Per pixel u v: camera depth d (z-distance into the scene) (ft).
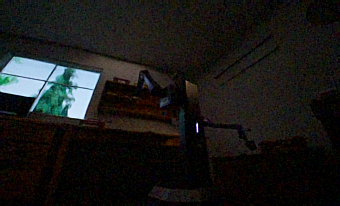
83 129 4.052
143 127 6.774
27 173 2.814
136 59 8.490
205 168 3.054
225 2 5.242
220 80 7.513
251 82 5.664
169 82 9.045
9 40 5.846
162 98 4.291
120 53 7.973
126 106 6.862
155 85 4.137
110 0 5.100
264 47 5.318
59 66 6.559
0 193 2.406
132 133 4.437
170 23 6.217
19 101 4.456
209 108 7.940
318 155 2.649
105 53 7.928
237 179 3.602
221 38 7.007
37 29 6.010
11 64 5.556
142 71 4.474
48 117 5.195
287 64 4.389
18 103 4.411
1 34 5.784
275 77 4.719
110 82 6.683
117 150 5.745
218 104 7.302
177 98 4.140
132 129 6.494
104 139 4.070
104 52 7.849
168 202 2.337
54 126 3.656
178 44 7.418
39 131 3.387
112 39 6.995
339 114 2.130
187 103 3.752
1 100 4.158
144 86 7.344
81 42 7.060
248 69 5.953
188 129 3.283
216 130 6.962
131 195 4.744
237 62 6.599
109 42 7.174
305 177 2.246
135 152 6.015
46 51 6.509
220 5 5.373
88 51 7.637
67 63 6.769
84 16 5.668
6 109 4.127
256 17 5.798
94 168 5.036
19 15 5.184
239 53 6.670
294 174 2.432
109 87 6.987
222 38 7.005
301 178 2.300
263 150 3.424
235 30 6.518
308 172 2.230
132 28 6.423
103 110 6.080
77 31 6.386
